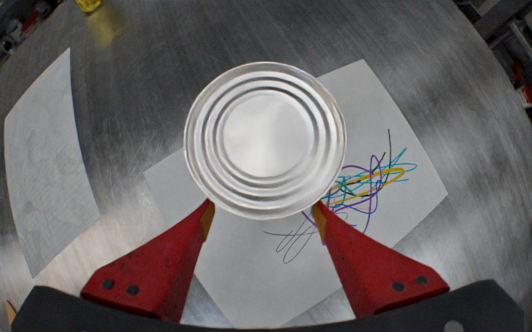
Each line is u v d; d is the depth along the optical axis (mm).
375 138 255
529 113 1382
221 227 201
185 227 89
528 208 306
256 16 259
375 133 257
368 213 235
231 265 196
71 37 189
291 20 268
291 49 258
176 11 237
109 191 179
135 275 52
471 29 373
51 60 173
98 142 184
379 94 270
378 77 276
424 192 256
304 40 265
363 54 279
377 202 240
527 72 1555
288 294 201
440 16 351
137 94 206
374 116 261
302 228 218
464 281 245
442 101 295
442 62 315
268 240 209
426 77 297
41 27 167
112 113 194
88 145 179
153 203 190
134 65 210
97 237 164
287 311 196
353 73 268
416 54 304
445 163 272
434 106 288
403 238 239
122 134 194
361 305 67
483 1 1561
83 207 165
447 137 282
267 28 258
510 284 265
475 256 257
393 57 290
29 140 147
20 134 141
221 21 247
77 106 181
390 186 247
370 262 80
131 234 177
